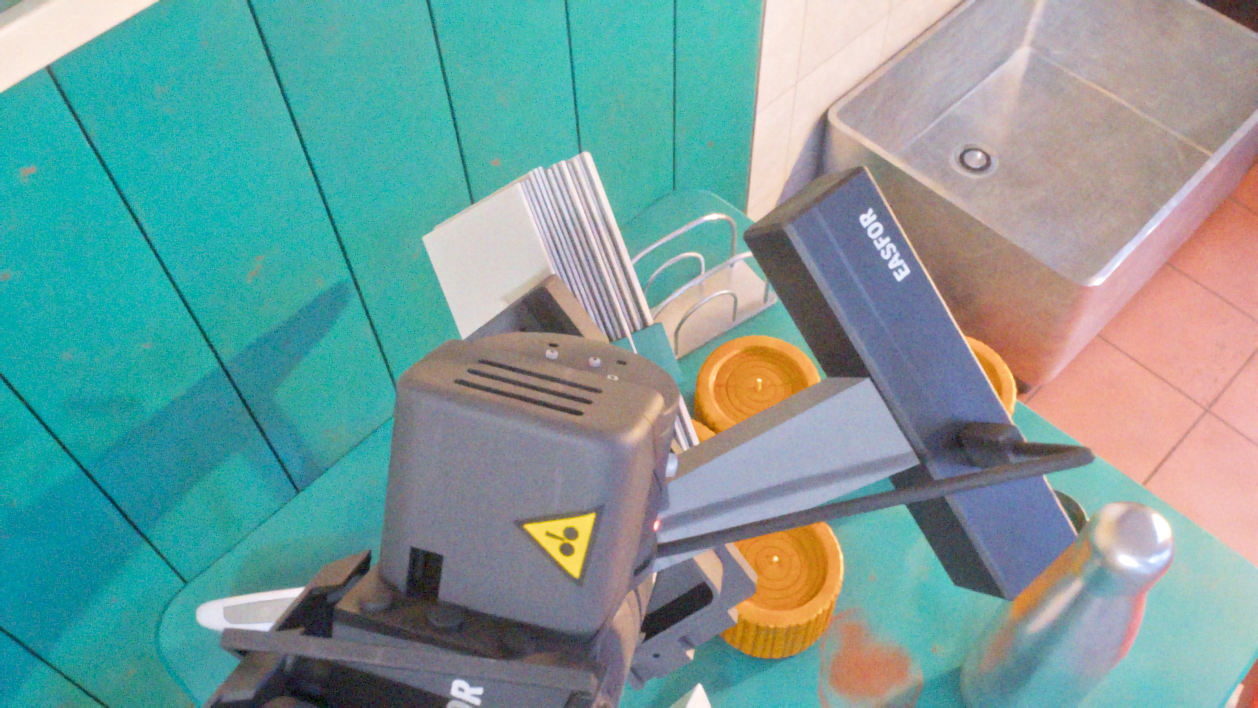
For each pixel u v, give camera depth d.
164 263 0.947
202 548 1.224
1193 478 1.654
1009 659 0.673
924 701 0.783
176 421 1.073
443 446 0.244
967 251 1.608
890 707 0.781
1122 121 1.961
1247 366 1.754
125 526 1.112
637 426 0.242
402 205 1.116
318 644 0.237
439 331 1.294
